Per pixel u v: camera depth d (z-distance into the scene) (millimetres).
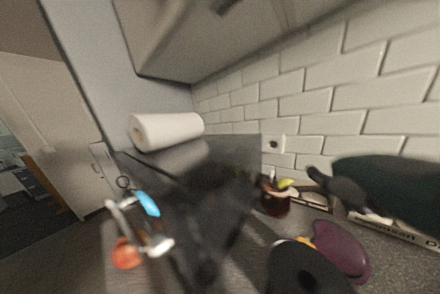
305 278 162
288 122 412
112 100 418
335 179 117
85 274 969
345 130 327
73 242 1285
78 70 351
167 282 232
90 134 1551
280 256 175
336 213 327
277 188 316
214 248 204
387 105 268
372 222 274
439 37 209
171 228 128
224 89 538
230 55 403
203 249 178
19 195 2243
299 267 159
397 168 75
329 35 288
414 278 194
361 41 262
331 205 336
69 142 1419
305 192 400
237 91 499
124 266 248
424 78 230
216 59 417
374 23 244
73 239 1323
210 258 197
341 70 294
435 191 56
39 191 2335
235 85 496
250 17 257
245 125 531
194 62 417
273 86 405
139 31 329
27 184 2223
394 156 91
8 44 997
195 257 167
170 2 225
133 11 315
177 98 622
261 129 487
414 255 221
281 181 313
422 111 243
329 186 122
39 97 1230
